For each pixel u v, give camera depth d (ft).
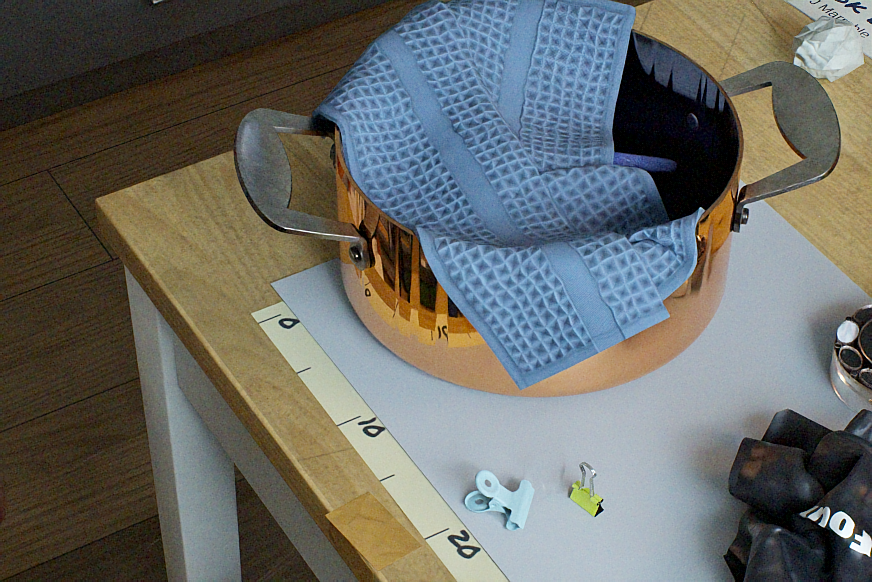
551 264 3.865
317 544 4.300
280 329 4.303
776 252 4.479
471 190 4.155
